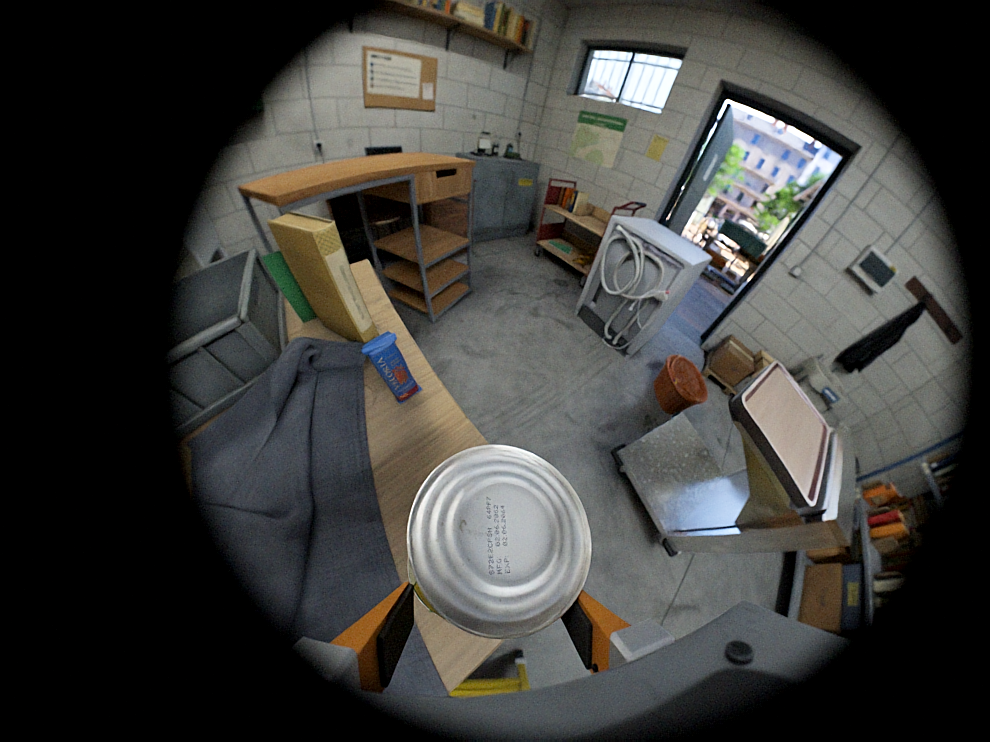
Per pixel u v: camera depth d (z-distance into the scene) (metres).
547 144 2.135
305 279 0.204
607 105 1.541
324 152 0.920
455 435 0.261
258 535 0.095
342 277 0.203
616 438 1.256
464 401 1.141
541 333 1.644
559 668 0.481
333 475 0.176
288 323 0.261
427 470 0.223
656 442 1.075
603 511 0.967
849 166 0.738
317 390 0.224
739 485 0.798
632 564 0.822
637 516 0.984
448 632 0.126
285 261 0.202
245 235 0.780
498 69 1.298
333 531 0.143
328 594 0.104
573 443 1.168
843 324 1.183
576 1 0.942
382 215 1.387
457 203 1.644
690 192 1.887
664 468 0.988
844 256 1.014
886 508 0.542
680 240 1.424
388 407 0.252
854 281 1.023
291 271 0.199
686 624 0.650
